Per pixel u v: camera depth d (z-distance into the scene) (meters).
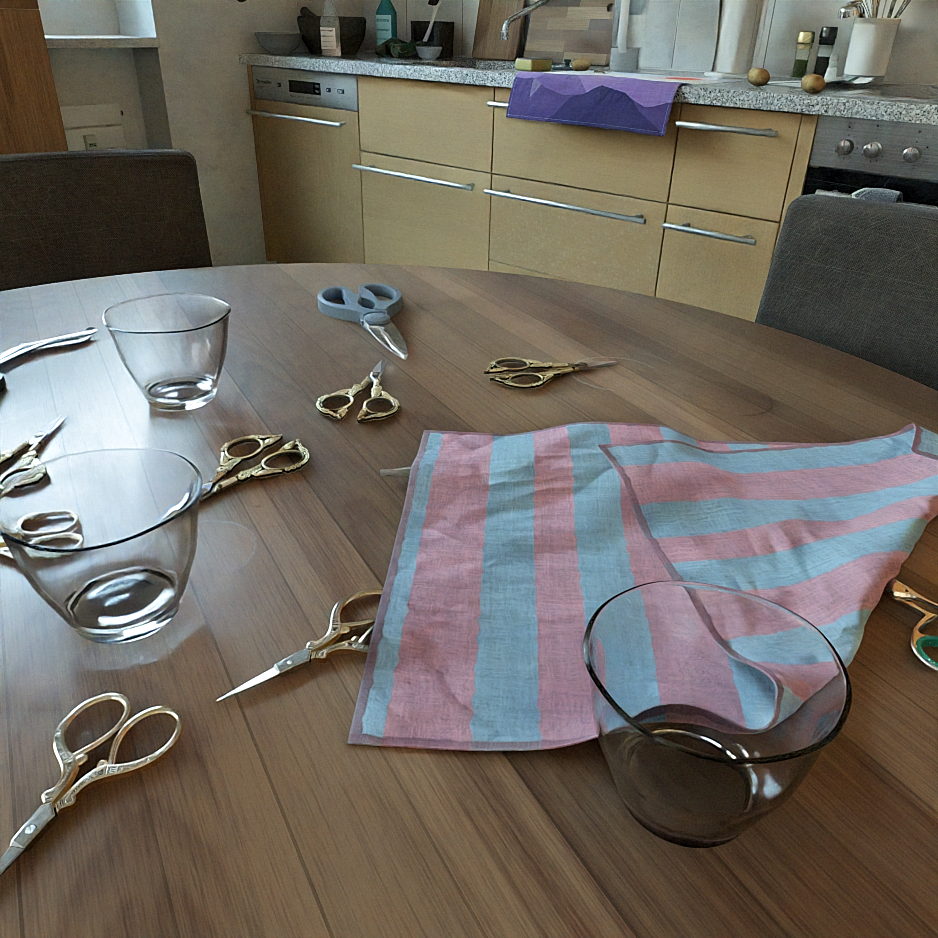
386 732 0.348
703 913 0.282
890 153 1.689
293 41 2.917
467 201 2.520
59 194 1.102
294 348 0.749
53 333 0.772
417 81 2.486
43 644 0.394
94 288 0.898
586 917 0.280
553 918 0.279
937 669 0.385
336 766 0.334
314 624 0.411
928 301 0.860
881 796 0.326
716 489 0.517
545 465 0.534
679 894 0.288
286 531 0.484
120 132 2.852
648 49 2.560
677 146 1.997
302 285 0.924
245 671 0.381
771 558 0.465
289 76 2.877
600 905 0.284
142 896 0.283
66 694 0.366
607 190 2.172
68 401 0.639
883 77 2.088
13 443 0.575
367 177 2.787
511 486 0.523
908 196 1.695
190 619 0.413
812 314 0.949
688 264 2.088
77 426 0.601
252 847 0.301
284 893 0.285
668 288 2.151
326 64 2.687
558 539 0.480
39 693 0.366
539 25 2.748
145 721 0.353
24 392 0.652
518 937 0.273
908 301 0.874
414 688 0.371
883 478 0.550
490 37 2.872
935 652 0.402
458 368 0.715
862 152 1.724
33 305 0.843
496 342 0.774
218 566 0.453
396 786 0.326
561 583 0.443
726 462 0.564
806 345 0.783
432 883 0.290
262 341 0.764
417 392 0.667
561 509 0.507
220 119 3.016
